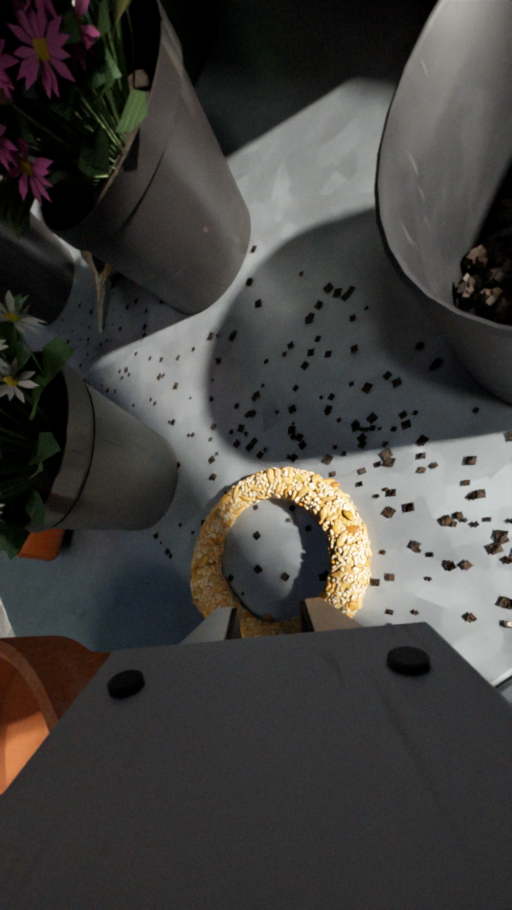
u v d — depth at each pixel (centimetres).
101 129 16.0
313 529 21.4
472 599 16.7
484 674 16.3
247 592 23.9
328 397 21.1
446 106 12.4
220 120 27.2
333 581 19.0
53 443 17.1
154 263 22.6
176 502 28.0
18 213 18.8
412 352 18.7
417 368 18.5
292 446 22.4
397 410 19.0
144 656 7.1
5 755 21.7
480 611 16.5
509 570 16.0
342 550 18.8
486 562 16.5
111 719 5.3
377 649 6.1
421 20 19.2
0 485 22.1
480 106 12.9
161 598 28.5
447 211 14.4
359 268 20.5
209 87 28.1
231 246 23.9
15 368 15.8
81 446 19.9
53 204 23.0
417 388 18.5
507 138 14.0
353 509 19.1
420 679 5.2
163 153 18.2
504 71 12.5
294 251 23.0
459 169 13.9
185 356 28.2
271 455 23.3
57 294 37.9
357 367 20.3
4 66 13.8
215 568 24.5
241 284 25.3
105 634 32.4
